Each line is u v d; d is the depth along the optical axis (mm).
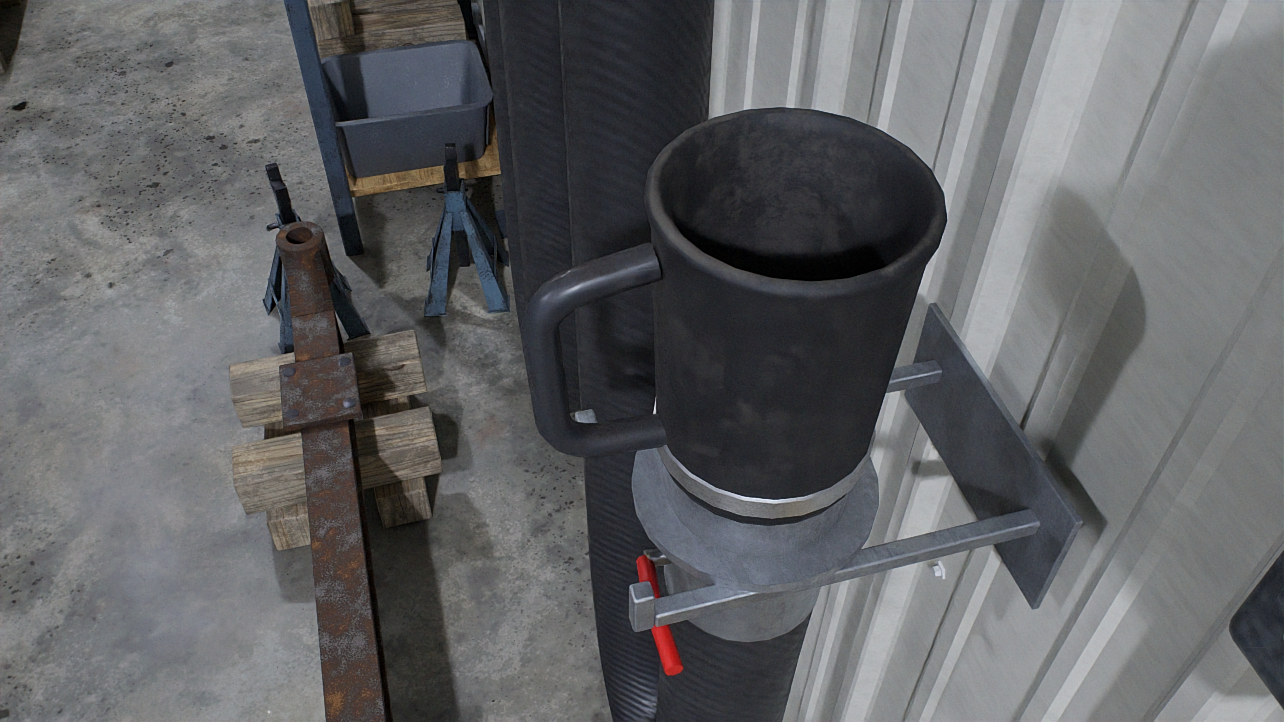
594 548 1059
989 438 666
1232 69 456
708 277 452
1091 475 611
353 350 2025
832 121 524
